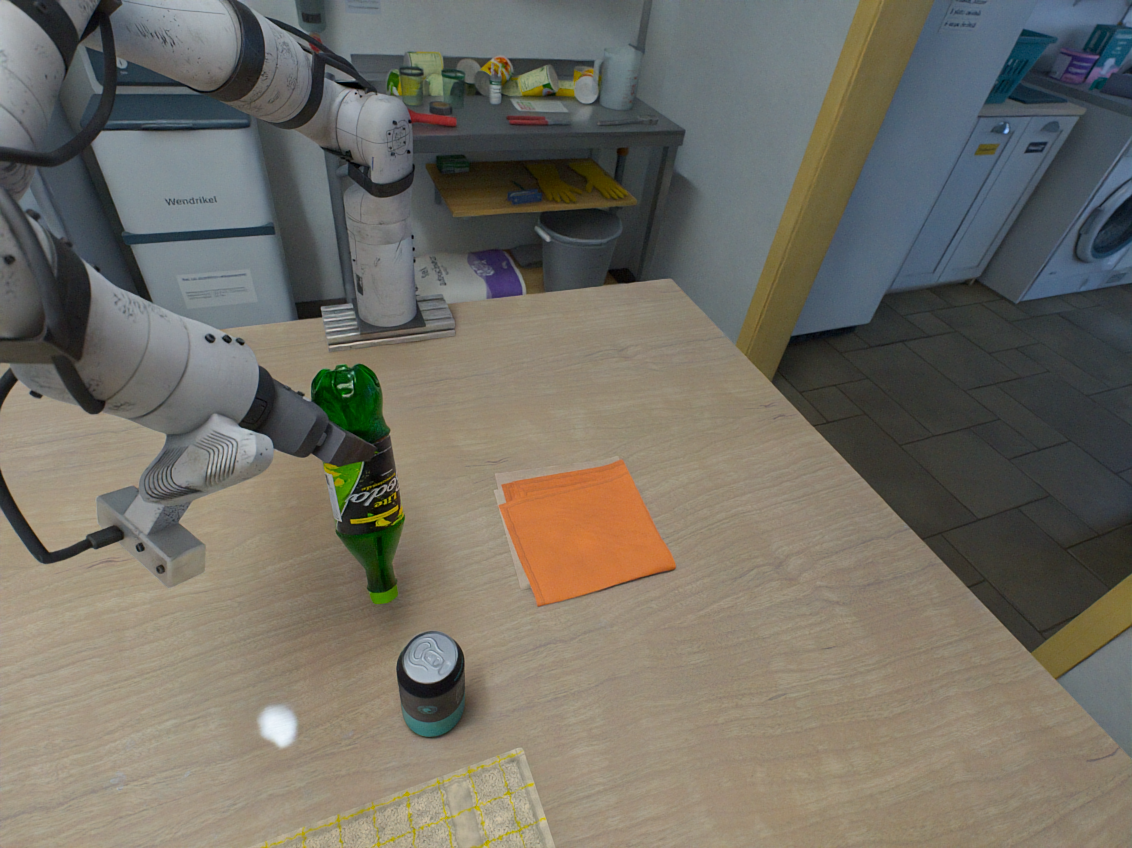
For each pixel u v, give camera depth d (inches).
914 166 80.73
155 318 13.76
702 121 82.35
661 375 40.12
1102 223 109.29
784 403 39.31
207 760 21.05
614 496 31.47
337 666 23.89
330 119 30.81
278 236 69.24
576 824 20.82
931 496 77.98
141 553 16.23
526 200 75.55
